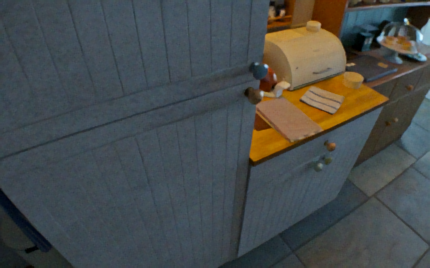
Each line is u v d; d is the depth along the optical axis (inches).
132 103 18.63
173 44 17.55
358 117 38.82
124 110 18.64
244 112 25.59
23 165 16.91
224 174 30.63
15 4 11.54
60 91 15.47
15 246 34.87
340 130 39.11
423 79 64.54
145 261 33.54
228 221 38.88
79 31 14.04
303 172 41.35
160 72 18.32
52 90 15.17
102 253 27.68
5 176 16.60
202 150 25.83
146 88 18.51
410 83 60.59
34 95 14.79
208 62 19.90
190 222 33.23
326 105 39.18
